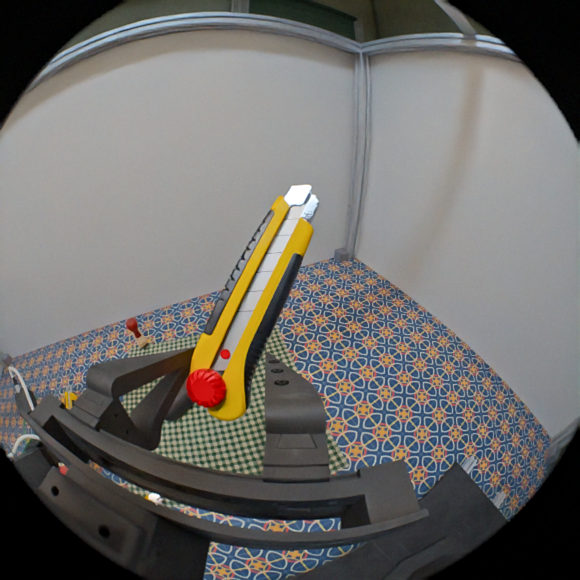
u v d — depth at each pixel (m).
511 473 0.116
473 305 0.409
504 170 0.235
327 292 0.635
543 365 0.202
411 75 0.303
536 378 0.217
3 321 0.236
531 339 0.246
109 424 0.054
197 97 0.330
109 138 0.283
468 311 0.426
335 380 0.406
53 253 0.321
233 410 0.119
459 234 0.406
